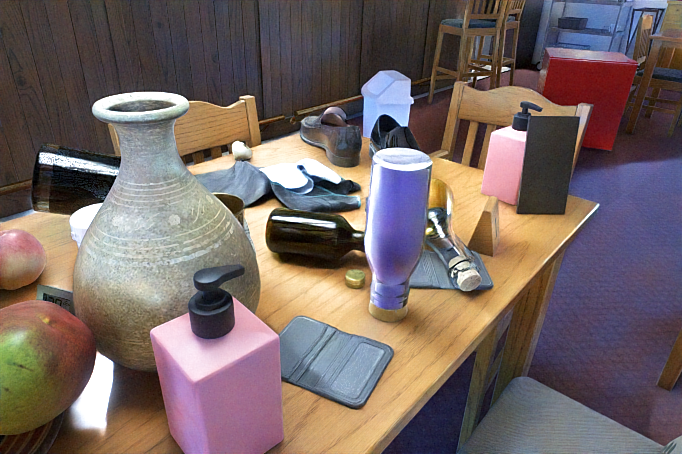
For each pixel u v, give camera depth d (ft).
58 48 7.613
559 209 2.887
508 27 15.053
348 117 13.451
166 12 8.734
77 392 1.346
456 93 4.624
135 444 1.450
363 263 2.368
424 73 15.904
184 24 9.070
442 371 1.750
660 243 7.619
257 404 1.318
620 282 6.623
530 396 2.938
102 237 1.425
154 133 1.376
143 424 1.513
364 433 1.506
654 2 18.402
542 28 21.269
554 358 5.285
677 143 12.189
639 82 12.752
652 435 4.437
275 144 3.890
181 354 1.204
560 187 2.847
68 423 1.509
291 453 1.438
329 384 1.658
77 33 7.748
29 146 7.761
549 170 2.815
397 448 4.243
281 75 11.301
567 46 20.870
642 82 12.159
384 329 1.941
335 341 1.865
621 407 4.714
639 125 13.545
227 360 1.194
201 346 1.214
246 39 10.231
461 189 3.196
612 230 7.959
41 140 7.865
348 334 1.900
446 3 15.605
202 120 3.583
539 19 21.117
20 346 1.149
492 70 13.978
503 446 2.615
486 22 13.475
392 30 13.928
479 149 11.368
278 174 3.229
